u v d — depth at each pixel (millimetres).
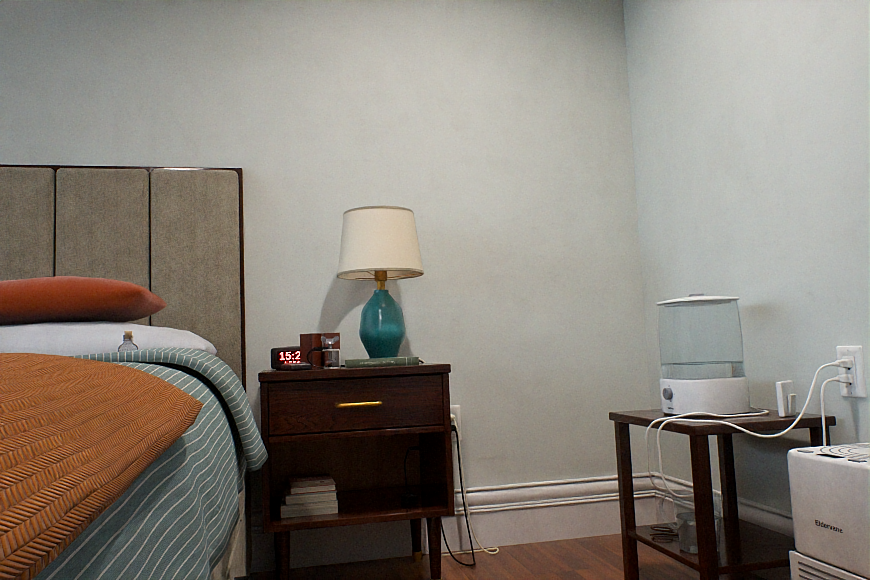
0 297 1589
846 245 1574
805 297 1701
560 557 2104
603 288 2435
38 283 1622
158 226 2084
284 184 2234
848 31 1556
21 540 252
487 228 2366
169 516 559
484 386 2309
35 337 1528
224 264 2114
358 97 2314
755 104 1864
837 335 1606
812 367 1684
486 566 2047
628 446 1862
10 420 340
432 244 2319
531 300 2374
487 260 2354
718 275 2038
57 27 2134
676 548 1651
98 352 1535
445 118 2372
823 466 1231
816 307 1667
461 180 2363
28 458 313
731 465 1922
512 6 2467
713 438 2079
